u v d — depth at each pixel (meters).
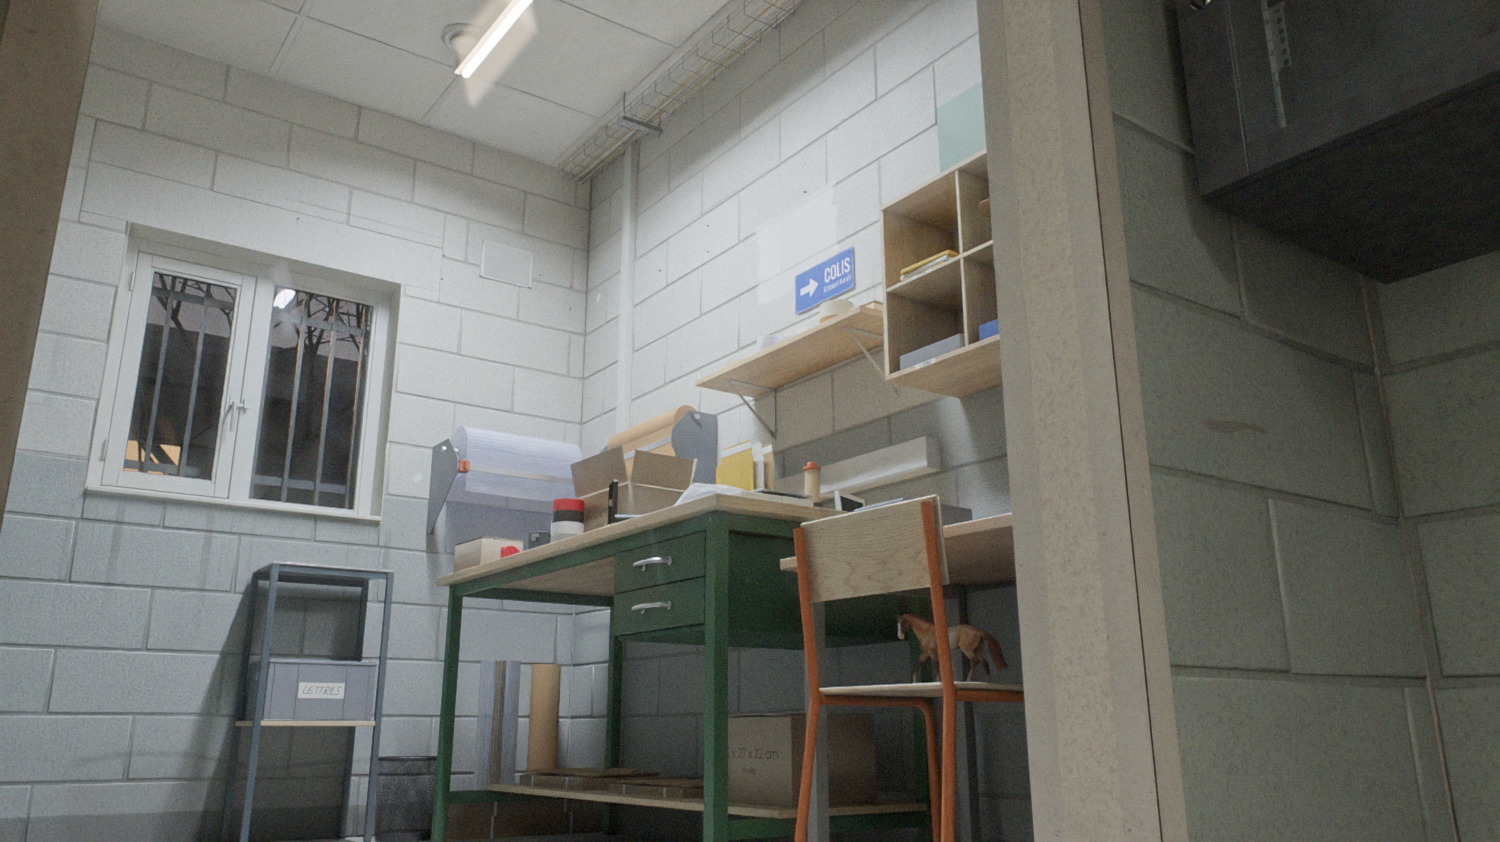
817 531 2.342
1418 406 1.483
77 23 0.638
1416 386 1.490
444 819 3.721
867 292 3.428
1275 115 1.454
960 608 2.801
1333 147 1.187
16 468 3.636
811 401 3.569
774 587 2.731
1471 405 1.431
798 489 3.459
